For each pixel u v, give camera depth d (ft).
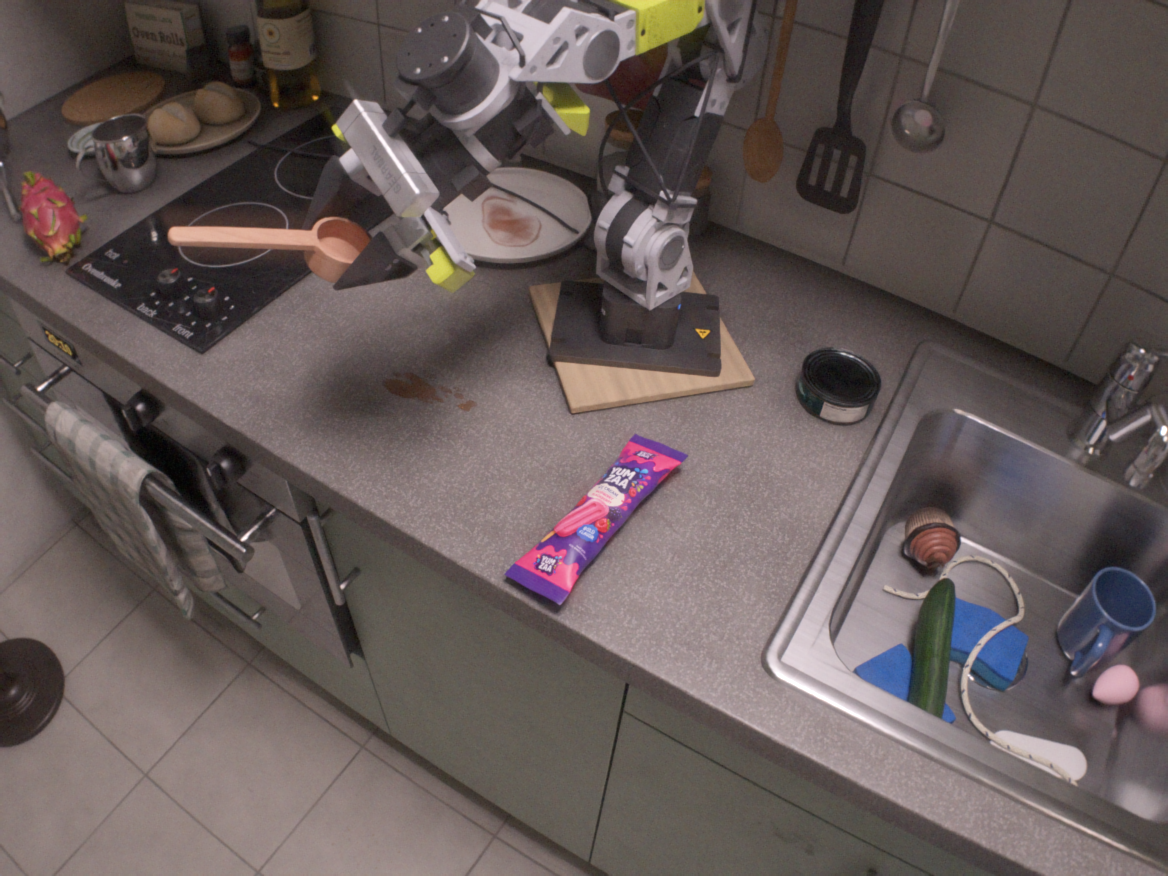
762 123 3.012
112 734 4.914
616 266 2.751
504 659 3.024
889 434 2.806
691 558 2.456
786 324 3.181
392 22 3.857
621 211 2.627
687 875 3.550
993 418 2.887
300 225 3.467
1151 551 2.750
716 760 2.639
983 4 2.456
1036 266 2.937
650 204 2.604
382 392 2.853
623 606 2.341
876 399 2.932
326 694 5.230
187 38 4.357
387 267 2.017
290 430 2.722
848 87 2.690
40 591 5.567
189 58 4.251
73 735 4.877
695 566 2.438
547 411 2.824
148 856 4.423
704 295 3.165
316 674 4.713
